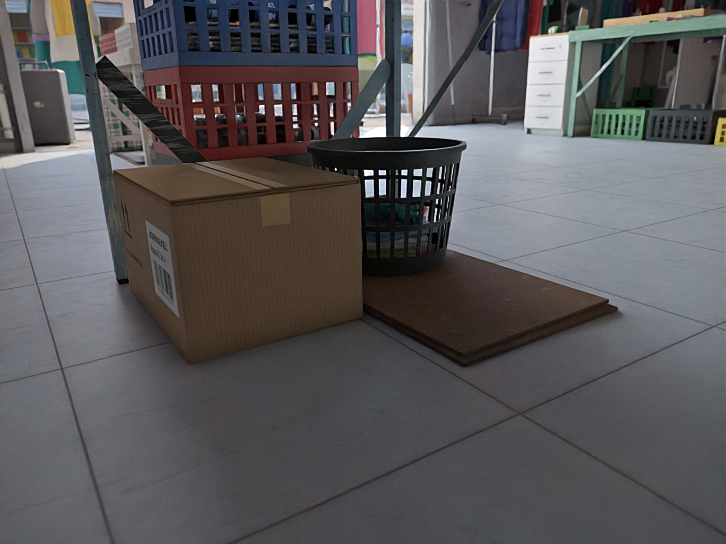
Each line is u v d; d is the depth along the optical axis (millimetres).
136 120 3706
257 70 1351
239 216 791
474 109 5896
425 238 1150
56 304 1051
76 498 547
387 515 518
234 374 780
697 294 1040
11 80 3604
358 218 904
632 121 3824
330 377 767
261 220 811
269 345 866
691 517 509
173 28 1237
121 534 502
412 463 589
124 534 501
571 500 532
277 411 688
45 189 2314
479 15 5519
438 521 510
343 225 892
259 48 1362
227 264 800
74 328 942
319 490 552
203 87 1294
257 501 539
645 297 1030
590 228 1527
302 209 844
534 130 4416
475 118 5741
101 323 961
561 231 1502
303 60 1410
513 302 977
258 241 817
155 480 570
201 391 737
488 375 764
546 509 521
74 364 817
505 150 3379
